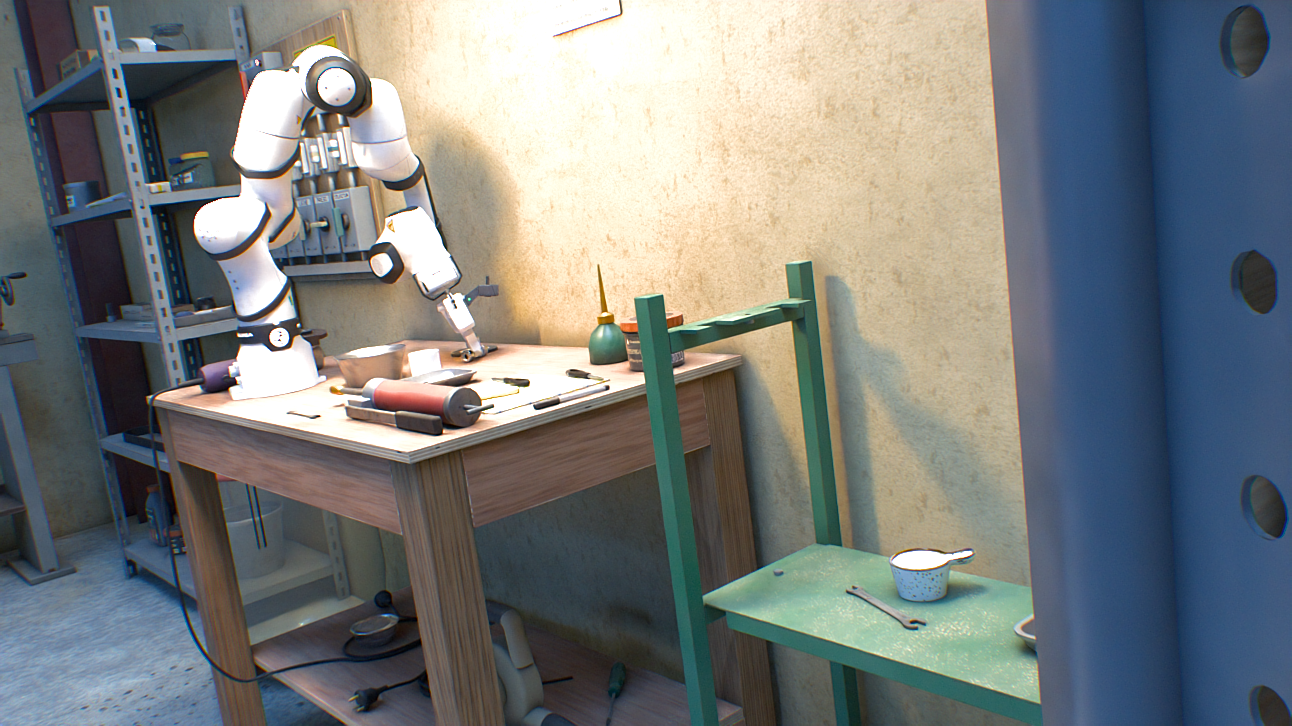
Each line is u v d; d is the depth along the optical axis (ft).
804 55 5.450
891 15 5.024
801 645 4.738
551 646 7.597
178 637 10.820
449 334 8.698
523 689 6.256
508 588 8.823
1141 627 0.766
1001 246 4.843
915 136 5.061
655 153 6.429
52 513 15.254
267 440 6.297
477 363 7.244
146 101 12.864
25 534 13.716
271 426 6.093
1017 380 0.864
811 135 5.521
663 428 4.982
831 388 5.769
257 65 9.817
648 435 5.817
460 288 8.424
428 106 8.229
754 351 6.146
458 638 5.125
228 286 12.205
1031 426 0.853
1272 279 2.554
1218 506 0.704
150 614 11.611
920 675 4.261
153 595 12.230
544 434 5.388
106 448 12.493
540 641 7.708
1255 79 0.614
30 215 14.927
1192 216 0.685
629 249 6.791
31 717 9.396
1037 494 0.861
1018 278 0.837
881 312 5.418
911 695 5.789
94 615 11.828
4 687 10.150
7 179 14.735
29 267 14.946
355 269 9.394
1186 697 0.773
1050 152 0.765
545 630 8.518
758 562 6.485
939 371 5.229
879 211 5.301
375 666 7.670
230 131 11.240
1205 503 0.717
